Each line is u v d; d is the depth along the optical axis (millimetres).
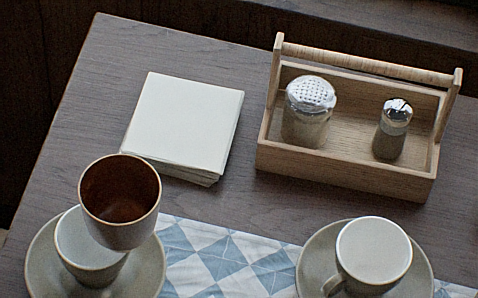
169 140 1371
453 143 1422
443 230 1356
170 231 1334
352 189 1379
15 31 1667
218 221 1346
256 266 1315
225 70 1461
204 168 1352
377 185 1361
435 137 1347
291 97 1342
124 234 1148
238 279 1306
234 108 1399
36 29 1651
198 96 1407
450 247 1344
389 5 1509
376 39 1497
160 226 1337
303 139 1373
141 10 1566
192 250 1323
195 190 1366
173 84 1414
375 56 1525
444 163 1405
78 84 1438
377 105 1428
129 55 1466
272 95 1344
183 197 1360
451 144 1421
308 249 1308
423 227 1356
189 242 1328
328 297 1233
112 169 1187
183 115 1391
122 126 1408
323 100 1340
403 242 1253
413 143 1410
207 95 1408
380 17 1498
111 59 1461
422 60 1509
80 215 1256
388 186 1358
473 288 1318
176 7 1540
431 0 1520
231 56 1474
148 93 1406
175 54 1470
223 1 1508
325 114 1337
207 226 1340
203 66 1463
